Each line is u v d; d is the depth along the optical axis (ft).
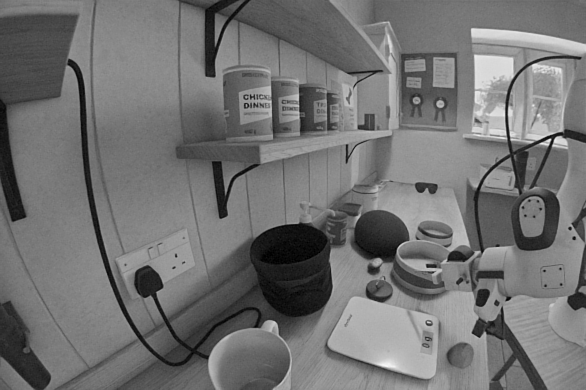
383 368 1.102
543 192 0.782
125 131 0.934
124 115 0.913
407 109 4.787
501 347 3.163
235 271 1.770
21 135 0.509
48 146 0.624
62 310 0.682
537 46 3.079
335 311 1.621
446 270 1.241
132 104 0.937
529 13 2.527
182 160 1.256
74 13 0.213
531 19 2.556
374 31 3.211
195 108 1.271
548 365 0.818
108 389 0.788
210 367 0.765
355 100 3.723
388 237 2.208
